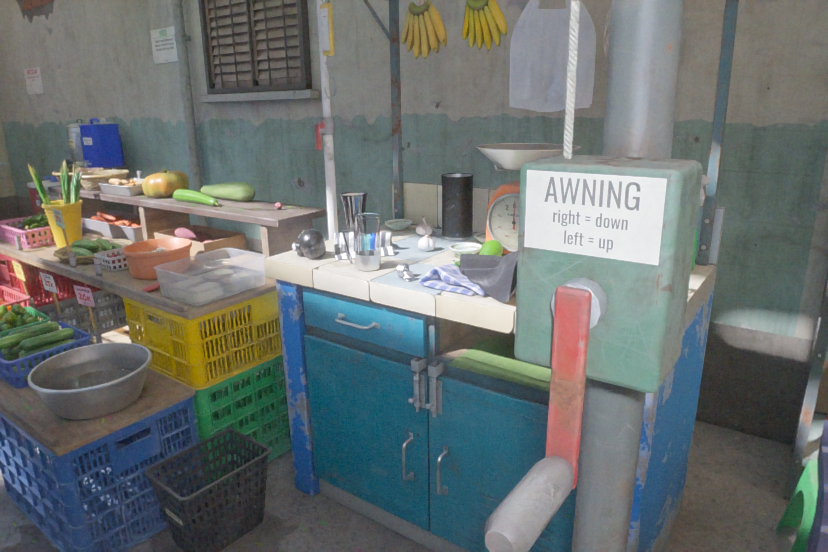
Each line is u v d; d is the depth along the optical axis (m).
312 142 3.142
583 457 0.483
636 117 0.387
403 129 2.766
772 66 1.839
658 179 0.323
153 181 2.363
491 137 2.503
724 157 1.989
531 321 0.394
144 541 1.691
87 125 3.995
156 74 3.849
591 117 2.230
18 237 2.438
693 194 0.351
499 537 0.316
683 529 1.693
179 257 2.055
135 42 3.908
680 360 1.292
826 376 1.943
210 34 3.393
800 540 1.438
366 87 2.836
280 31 3.068
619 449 0.458
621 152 0.398
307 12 2.938
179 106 3.780
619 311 0.356
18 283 2.502
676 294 0.355
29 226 2.698
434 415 1.460
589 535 0.490
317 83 3.018
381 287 1.433
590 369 0.377
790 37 1.790
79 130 4.179
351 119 2.942
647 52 0.374
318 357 1.693
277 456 2.084
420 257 1.656
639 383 0.359
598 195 0.345
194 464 1.736
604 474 0.468
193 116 3.631
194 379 1.776
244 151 3.496
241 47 3.273
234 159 3.571
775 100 1.858
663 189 0.322
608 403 0.450
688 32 1.959
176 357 1.818
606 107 0.406
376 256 1.524
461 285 1.351
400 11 2.617
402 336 1.477
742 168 1.964
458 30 2.471
